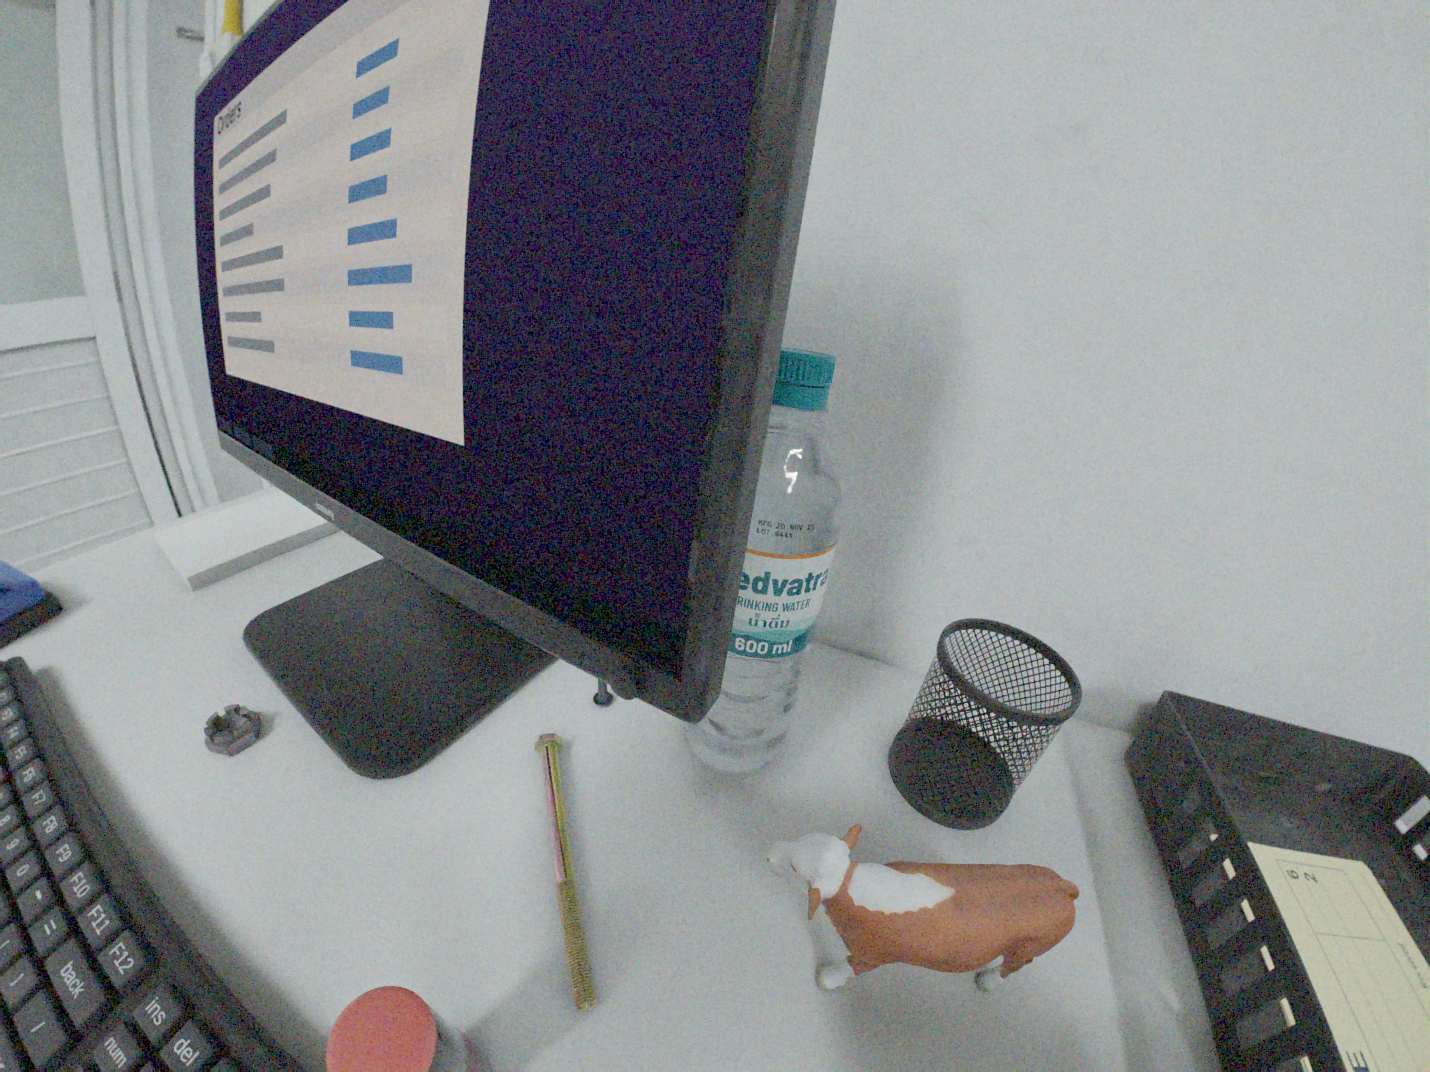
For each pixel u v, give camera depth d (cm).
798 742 29.0
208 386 123.8
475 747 25.3
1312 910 16.2
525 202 12.5
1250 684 26.4
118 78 61.0
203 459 116.6
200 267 27.1
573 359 13.4
